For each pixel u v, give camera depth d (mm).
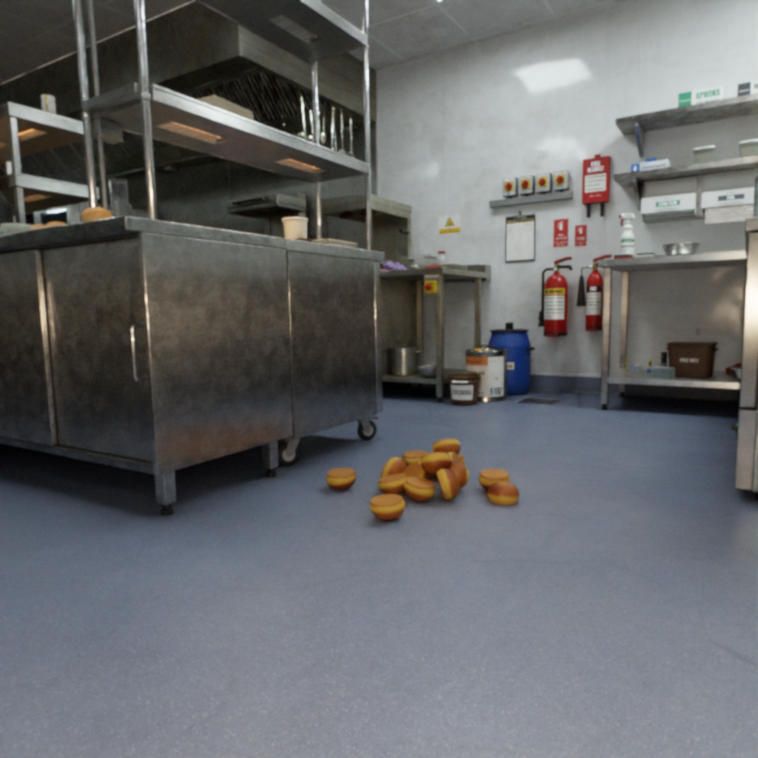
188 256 1803
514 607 1232
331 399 2472
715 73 3633
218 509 1885
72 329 1936
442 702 938
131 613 1237
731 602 1236
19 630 1179
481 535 1627
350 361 2578
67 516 1846
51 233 1811
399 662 1047
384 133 4892
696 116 3569
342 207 4261
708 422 3132
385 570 1419
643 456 2449
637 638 1109
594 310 4045
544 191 4205
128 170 6538
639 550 1508
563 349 4312
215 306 1904
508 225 4415
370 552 1527
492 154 4429
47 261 1969
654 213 3709
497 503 1878
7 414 2182
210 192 6024
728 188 3554
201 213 6126
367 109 2643
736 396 3763
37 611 1253
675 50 3731
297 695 962
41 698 967
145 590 1339
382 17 3994
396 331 4545
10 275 2061
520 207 4362
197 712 926
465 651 1077
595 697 943
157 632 1161
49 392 2023
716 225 3719
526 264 4386
